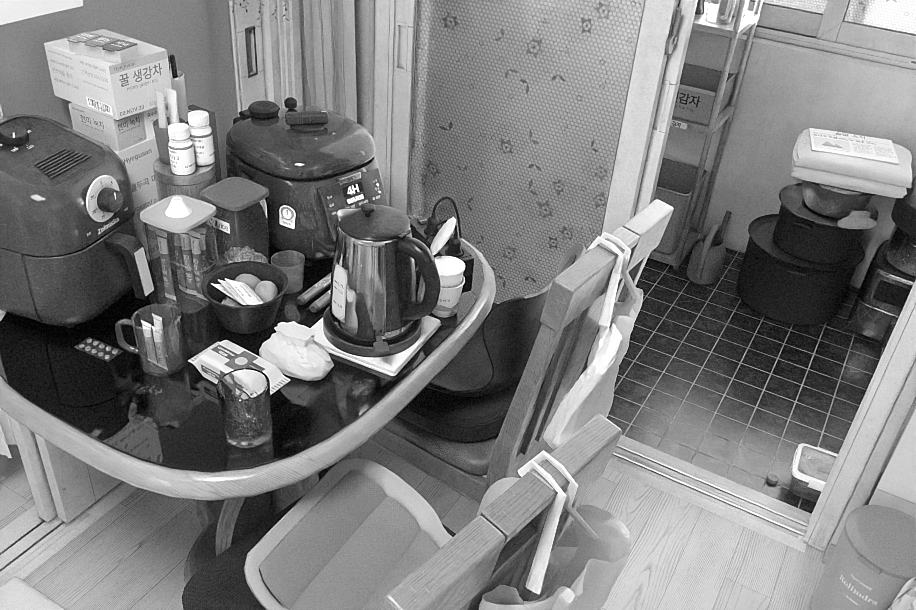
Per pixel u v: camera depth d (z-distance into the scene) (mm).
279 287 1589
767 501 2278
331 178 1686
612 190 1989
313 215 1681
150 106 1581
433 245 1640
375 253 1412
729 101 3164
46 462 1949
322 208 1681
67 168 1438
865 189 2706
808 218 2851
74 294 1474
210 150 1615
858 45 2923
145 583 1938
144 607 1886
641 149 1904
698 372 2737
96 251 1477
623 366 2736
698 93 2928
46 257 1423
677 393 2640
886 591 1774
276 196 1685
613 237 1489
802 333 2963
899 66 2882
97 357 1472
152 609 1883
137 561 1986
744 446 2458
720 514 2231
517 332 1657
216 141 1843
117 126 1551
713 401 2619
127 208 1531
